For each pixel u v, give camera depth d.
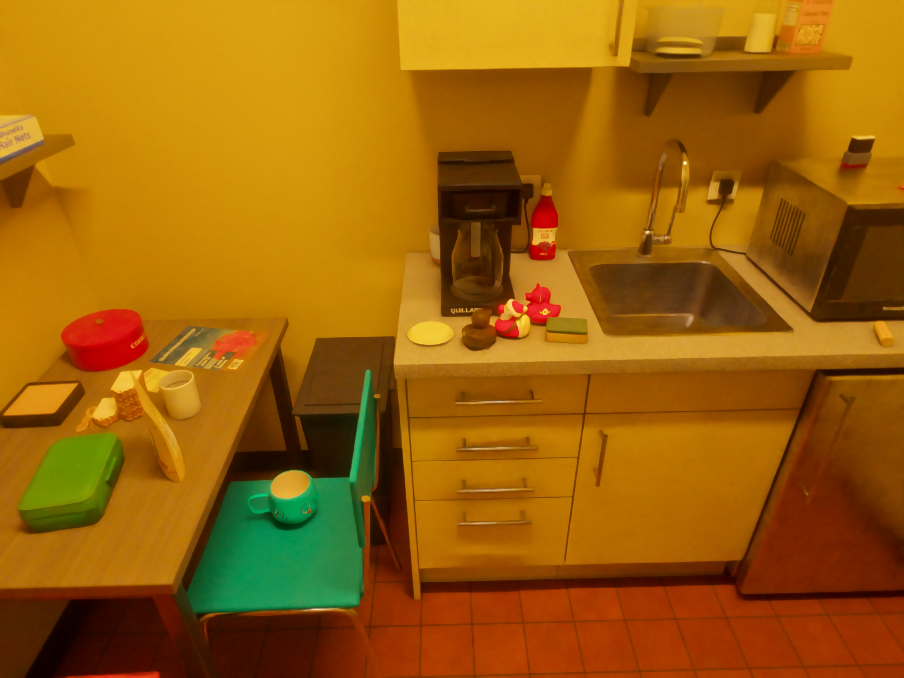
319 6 1.477
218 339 1.726
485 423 1.454
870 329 1.401
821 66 1.384
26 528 1.149
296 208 1.754
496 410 1.432
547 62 1.277
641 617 1.769
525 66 1.281
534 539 1.687
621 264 1.735
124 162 1.673
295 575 1.387
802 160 1.581
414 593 1.810
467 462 1.522
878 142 1.681
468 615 1.783
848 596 1.818
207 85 1.569
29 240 1.600
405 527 2.068
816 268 1.412
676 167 1.709
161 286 1.882
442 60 1.272
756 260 1.683
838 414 1.407
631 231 1.812
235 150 1.661
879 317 1.448
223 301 1.915
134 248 1.812
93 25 1.490
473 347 1.343
